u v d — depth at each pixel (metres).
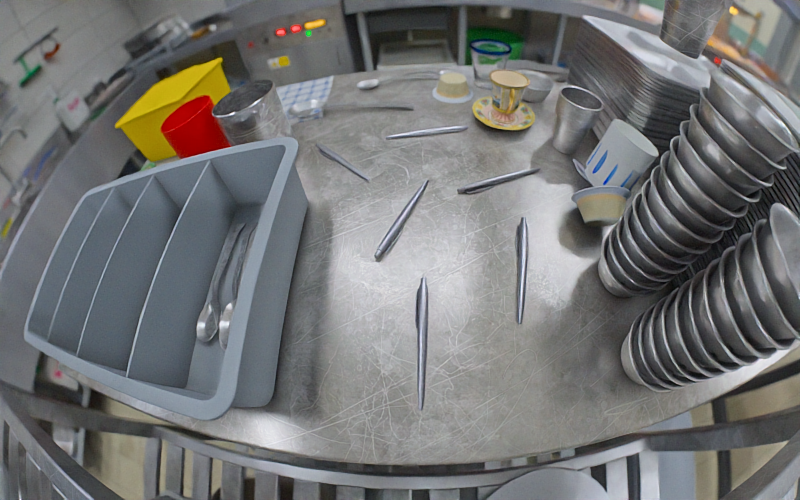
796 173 0.088
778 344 0.076
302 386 0.274
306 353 0.293
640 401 0.226
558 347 0.272
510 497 0.373
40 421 0.621
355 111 0.526
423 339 0.283
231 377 0.187
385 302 0.318
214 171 0.352
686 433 0.289
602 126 0.398
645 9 1.348
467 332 0.292
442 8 1.325
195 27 1.636
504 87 0.397
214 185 0.353
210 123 0.393
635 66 0.278
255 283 0.229
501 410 0.247
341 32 1.334
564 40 1.850
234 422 0.254
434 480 0.410
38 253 0.673
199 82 0.452
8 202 0.659
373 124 0.495
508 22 1.800
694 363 0.144
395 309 0.312
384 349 0.290
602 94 0.381
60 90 0.910
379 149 0.455
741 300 0.103
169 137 0.363
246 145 0.339
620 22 1.122
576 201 0.341
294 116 0.541
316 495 0.403
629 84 0.303
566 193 0.378
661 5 2.889
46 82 0.768
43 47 0.628
